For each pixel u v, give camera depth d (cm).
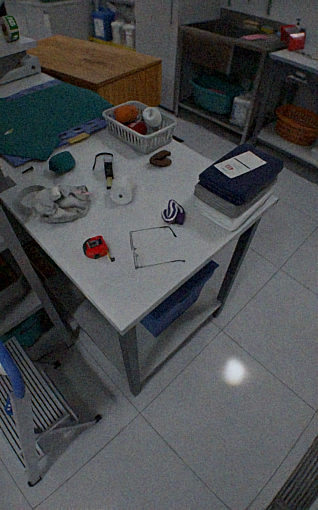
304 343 155.9
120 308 71.5
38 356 138.3
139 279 76.9
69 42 267.0
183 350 153.5
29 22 359.9
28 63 161.8
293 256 194.3
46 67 221.0
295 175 251.6
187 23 253.6
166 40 266.2
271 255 194.6
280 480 115.4
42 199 85.3
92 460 120.9
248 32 248.4
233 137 289.2
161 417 133.0
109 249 83.2
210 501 111.2
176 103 302.7
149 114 112.2
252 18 249.1
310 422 130.4
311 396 138.2
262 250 197.3
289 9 223.3
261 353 152.7
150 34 275.2
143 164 109.3
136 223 89.9
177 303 116.1
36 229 87.8
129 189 91.0
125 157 112.0
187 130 296.1
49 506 108.5
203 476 117.4
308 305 170.9
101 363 148.7
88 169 107.0
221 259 192.0
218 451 123.8
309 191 238.1
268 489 113.4
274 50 210.5
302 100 263.3
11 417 91.3
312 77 195.3
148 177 104.4
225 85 292.9
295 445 124.3
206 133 293.0
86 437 126.8
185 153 114.3
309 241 203.0
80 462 120.2
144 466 119.9
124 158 111.6
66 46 258.2
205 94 277.0
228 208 83.2
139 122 116.5
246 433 128.4
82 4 339.7
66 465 119.2
